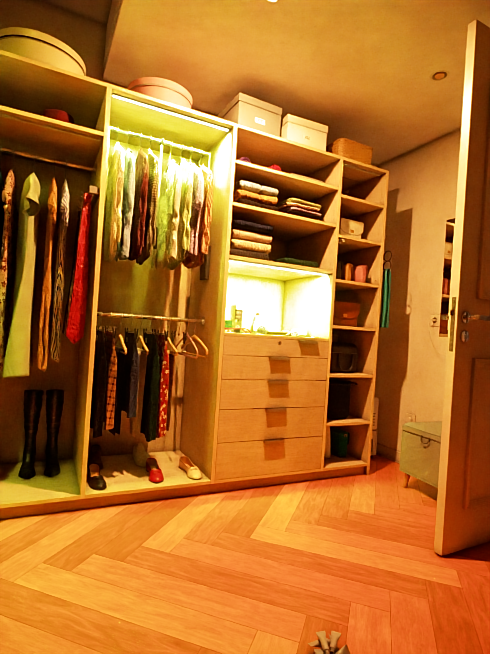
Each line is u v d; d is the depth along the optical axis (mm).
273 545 1804
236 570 1598
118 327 2625
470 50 1809
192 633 1255
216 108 2796
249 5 1892
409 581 1600
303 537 1892
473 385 1839
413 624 1358
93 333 2002
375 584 1566
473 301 1841
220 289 2338
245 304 3021
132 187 2140
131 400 2188
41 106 2224
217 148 2511
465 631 1341
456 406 1808
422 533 2008
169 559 1644
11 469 2276
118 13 2035
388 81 2383
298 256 3012
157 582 1492
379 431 3357
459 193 1816
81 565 1566
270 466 2469
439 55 2140
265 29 2036
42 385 2441
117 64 2388
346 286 2865
